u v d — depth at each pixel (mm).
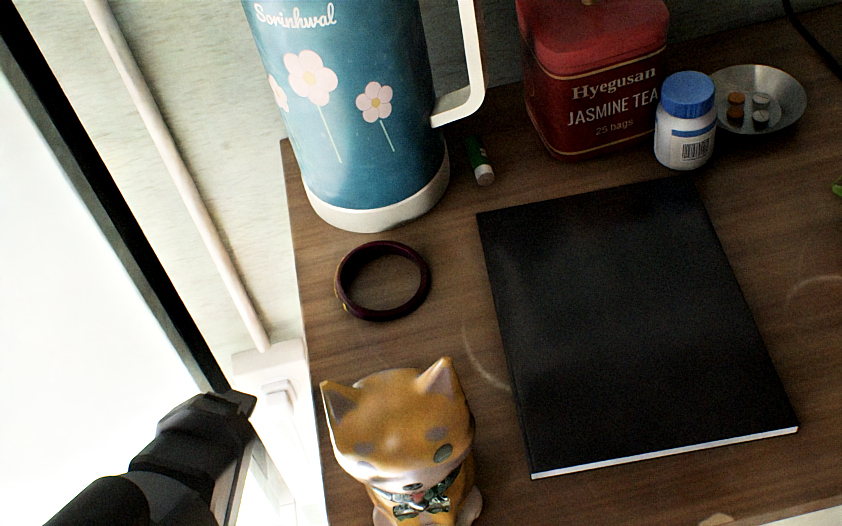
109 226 948
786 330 636
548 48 690
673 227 696
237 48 771
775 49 820
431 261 724
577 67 694
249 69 789
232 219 912
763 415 588
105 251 939
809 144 742
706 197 723
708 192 726
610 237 699
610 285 671
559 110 727
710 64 821
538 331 655
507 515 582
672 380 613
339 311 706
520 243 709
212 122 822
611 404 609
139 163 840
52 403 1103
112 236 950
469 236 735
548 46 690
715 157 749
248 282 982
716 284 657
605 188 745
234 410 561
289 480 1294
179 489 490
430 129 716
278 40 621
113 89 778
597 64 696
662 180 728
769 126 757
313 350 687
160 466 514
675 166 740
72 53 747
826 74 790
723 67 815
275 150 858
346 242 751
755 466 578
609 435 595
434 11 780
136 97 769
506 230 719
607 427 599
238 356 1060
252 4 611
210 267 955
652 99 737
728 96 779
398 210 738
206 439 550
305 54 622
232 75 790
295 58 627
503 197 756
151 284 1045
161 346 1064
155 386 1116
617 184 746
